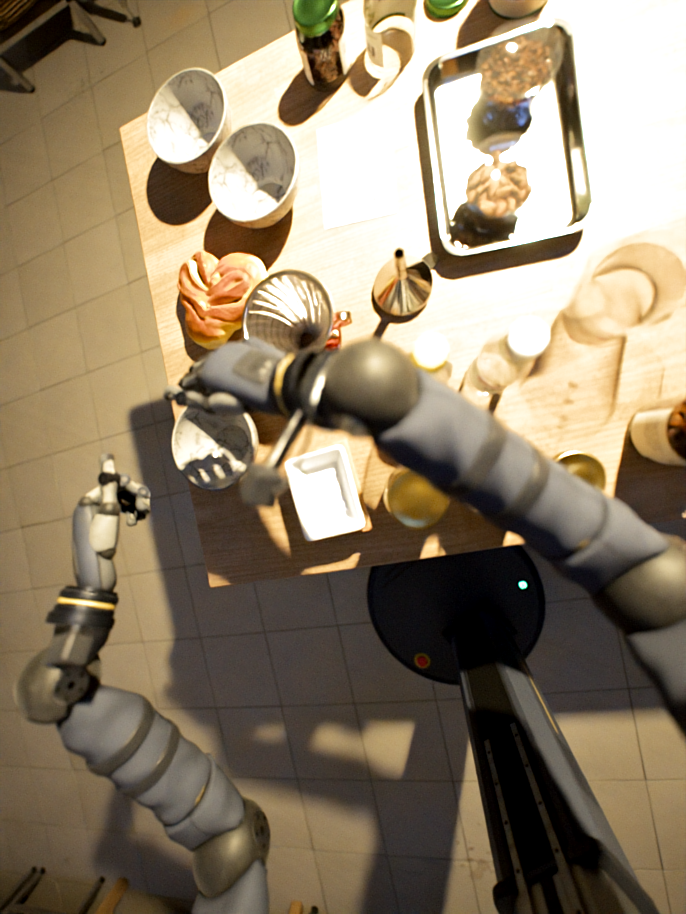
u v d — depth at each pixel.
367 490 0.501
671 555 0.272
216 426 0.542
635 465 0.418
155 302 0.575
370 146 0.478
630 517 0.270
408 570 1.081
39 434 1.773
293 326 0.492
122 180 1.586
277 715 1.504
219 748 1.585
